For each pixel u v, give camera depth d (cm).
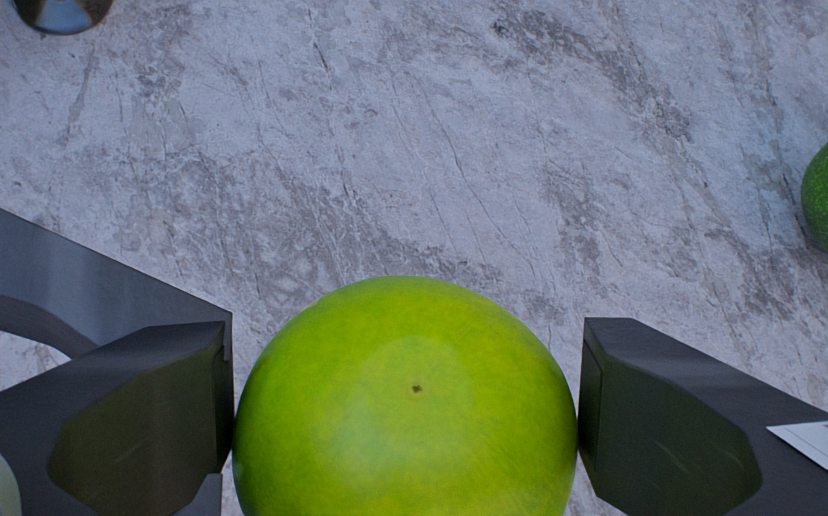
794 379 41.4
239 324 39.9
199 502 15.0
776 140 46.0
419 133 44.2
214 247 41.1
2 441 11.2
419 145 44.0
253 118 43.7
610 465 15.0
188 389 14.5
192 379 14.5
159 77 44.0
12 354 38.5
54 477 11.1
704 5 48.7
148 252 40.7
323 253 41.5
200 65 44.5
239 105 43.9
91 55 44.1
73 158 42.0
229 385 16.4
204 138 43.0
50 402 12.4
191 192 42.0
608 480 15.1
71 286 15.5
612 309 41.8
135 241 40.8
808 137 46.3
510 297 41.5
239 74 44.5
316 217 42.1
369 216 42.4
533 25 47.2
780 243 43.9
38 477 10.3
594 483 15.5
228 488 37.3
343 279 41.1
